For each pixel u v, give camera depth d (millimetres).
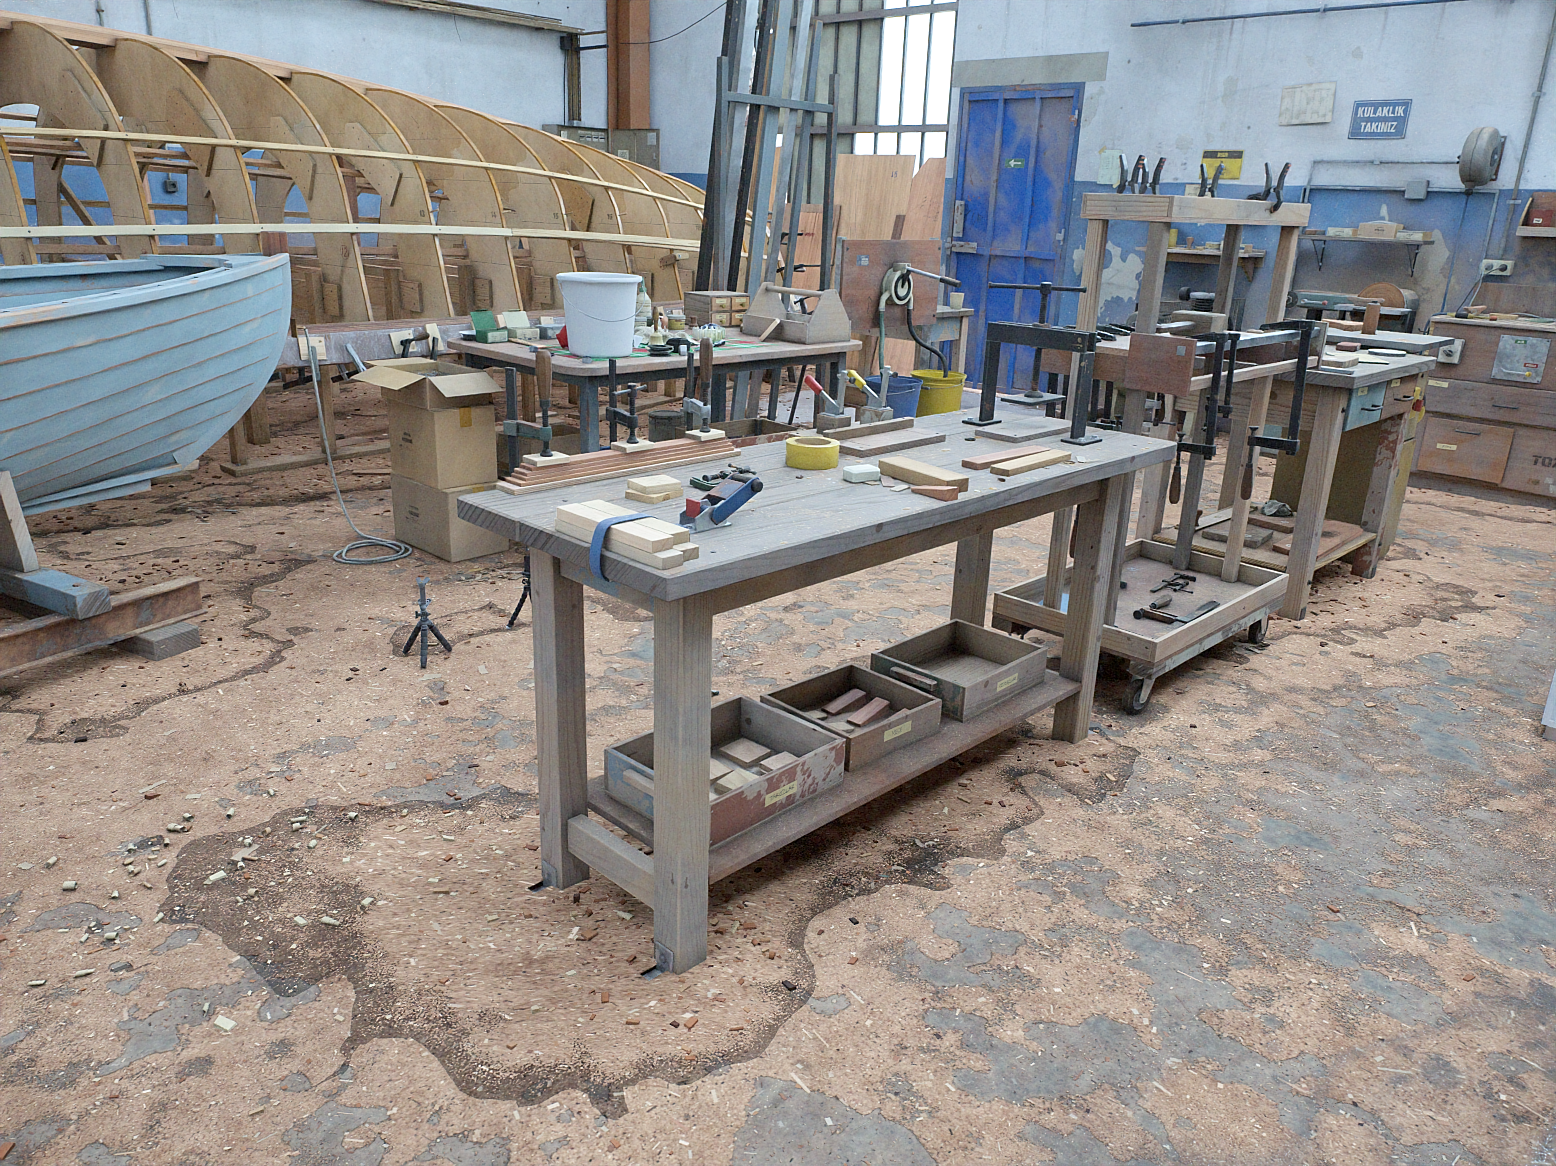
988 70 7810
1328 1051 1885
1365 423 3799
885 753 2422
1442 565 4611
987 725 2589
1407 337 4385
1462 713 3215
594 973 1992
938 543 2259
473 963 2005
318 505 4831
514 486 2015
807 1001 1954
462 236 8034
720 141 5452
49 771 2605
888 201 8921
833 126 5965
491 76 9358
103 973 1955
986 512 2358
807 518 1931
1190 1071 1829
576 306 3915
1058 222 7711
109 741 2754
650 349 4095
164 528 4433
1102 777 2770
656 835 1934
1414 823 2614
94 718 2861
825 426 2524
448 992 1935
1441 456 5776
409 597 3795
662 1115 1700
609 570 1706
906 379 5304
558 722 2093
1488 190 5914
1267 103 6599
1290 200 6621
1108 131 7305
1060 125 7555
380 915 2128
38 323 2867
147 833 2375
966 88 7958
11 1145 1596
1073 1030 1910
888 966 2052
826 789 2268
